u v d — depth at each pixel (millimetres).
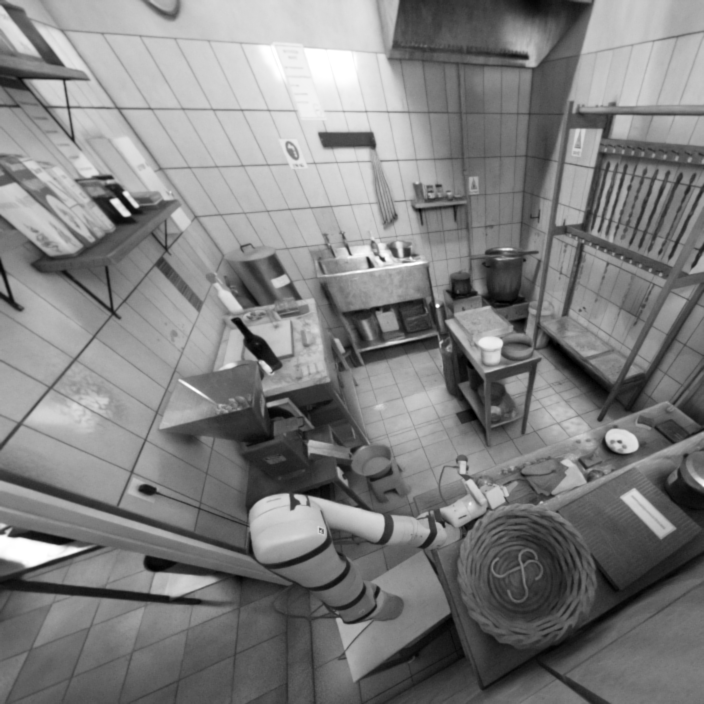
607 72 1755
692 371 1959
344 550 1774
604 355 2478
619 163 1892
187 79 1670
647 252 1940
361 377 2936
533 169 2631
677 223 1708
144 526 889
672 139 1578
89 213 1024
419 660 1420
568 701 142
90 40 1479
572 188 2311
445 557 360
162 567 1360
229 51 1660
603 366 2380
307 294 2745
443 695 427
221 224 2162
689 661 116
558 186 1993
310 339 1721
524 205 2936
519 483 1079
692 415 1370
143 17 1491
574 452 1181
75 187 1000
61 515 729
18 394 716
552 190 2514
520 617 311
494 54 2072
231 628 1501
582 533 363
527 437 2408
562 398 2750
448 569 351
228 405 1180
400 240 2733
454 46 1972
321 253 2541
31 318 809
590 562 278
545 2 1923
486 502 609
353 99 1981
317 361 1598
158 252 1491
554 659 256
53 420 766
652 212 1726
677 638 146
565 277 2769
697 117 1448
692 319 1832
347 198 2350
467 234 2943
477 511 648
